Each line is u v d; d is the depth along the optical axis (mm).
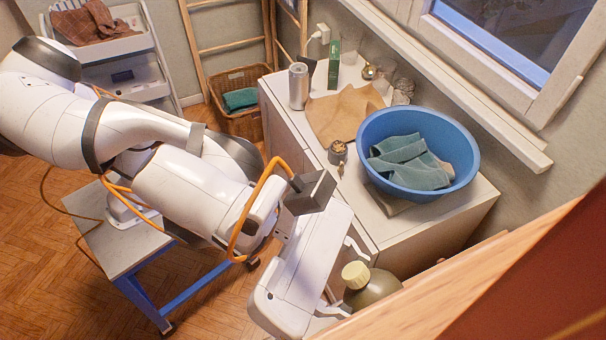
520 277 78
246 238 420
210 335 1507
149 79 1983
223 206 430
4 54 1904
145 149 970
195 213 431
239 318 1552
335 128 1179
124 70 2030
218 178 450
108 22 1642
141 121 547
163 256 1729
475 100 1015
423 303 143
